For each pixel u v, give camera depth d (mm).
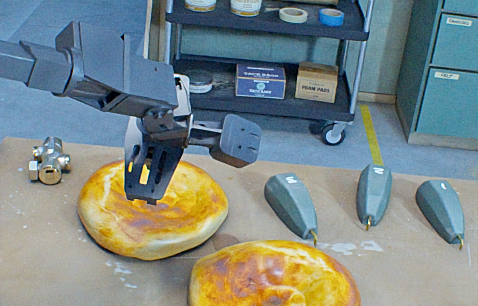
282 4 2865
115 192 996
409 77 2999
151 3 2810
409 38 3053
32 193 1051
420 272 970
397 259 992
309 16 2766
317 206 1092
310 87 2880
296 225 1016
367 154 2864
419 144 2975
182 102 706
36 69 560
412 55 2975
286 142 2890
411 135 2955
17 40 3579
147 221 951
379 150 2902
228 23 2612
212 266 882
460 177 2770
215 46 3177
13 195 1042
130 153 752
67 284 885
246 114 3073
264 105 2781
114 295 877
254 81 2846
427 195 1086
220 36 3152
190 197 1034
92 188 994
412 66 2961
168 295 888
